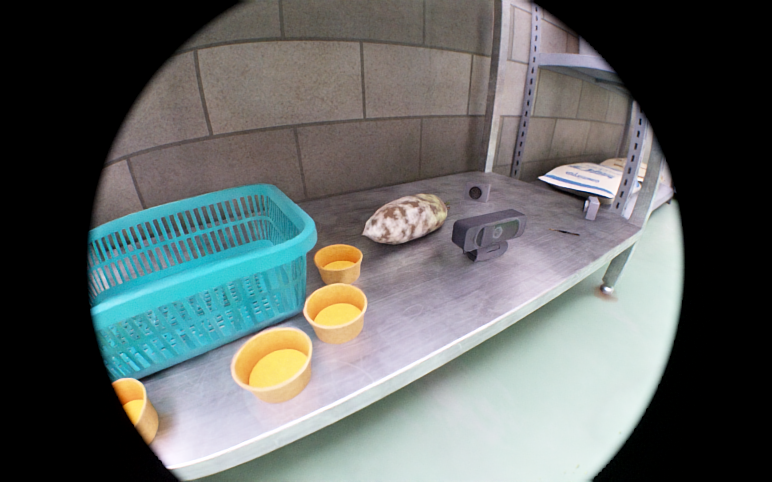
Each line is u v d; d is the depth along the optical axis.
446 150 0.906
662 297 0.637
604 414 0.395
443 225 0.558
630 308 0.613
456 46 0.734
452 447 0.379
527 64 0.892
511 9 0.744
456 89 0.808
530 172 1.203
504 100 0.923
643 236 0.961
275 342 0.275
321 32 0.560
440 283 0.387
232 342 0.297
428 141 0.853
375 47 0.634
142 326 0.310
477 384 0.470
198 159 0.566
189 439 0.199
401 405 0.442
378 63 0.659
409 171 0.873
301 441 0.390
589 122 1.273
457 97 0.824
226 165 0.604
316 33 0.556
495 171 1.079
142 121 0.465
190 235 0.415
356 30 0.592
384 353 0.284
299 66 0.577
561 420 0.399
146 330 0.305
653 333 0.533
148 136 0.488
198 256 0.431
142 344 0.284
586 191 0.955
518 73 0.893
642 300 0.635
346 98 0.667
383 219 0.444
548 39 0.878
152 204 0.555
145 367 0.241
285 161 0.670
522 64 0.882
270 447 0.220
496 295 0.361
